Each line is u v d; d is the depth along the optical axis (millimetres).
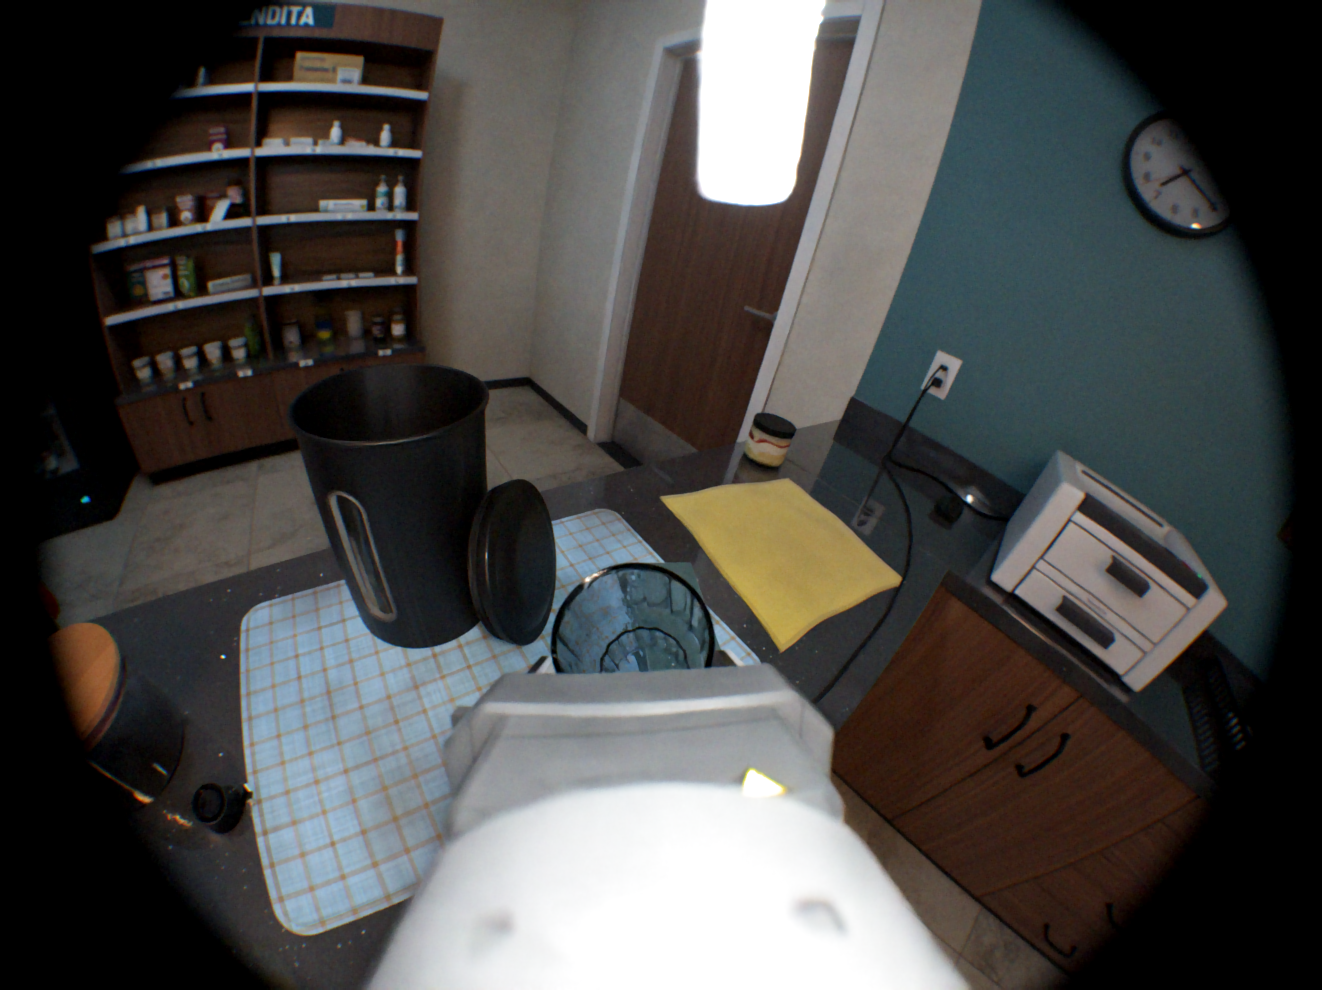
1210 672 486
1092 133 498
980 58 598
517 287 2477
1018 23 480
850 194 1013
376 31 942
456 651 356
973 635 648
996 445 918
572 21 1580
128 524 1020
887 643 482
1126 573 437
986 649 631
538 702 105
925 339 993
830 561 601
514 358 2762
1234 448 455
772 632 463
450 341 2388
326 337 1726
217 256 1229
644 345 2046
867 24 739
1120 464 683
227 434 1399
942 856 740
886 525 735
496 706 102
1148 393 600
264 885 149
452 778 99
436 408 362
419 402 356
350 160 1422
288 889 154
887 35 729
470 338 2467
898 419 1107
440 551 301
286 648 298
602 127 1694
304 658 298
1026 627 563
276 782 208
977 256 822
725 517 641
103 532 930
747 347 1585
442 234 1981
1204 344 469
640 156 1560
